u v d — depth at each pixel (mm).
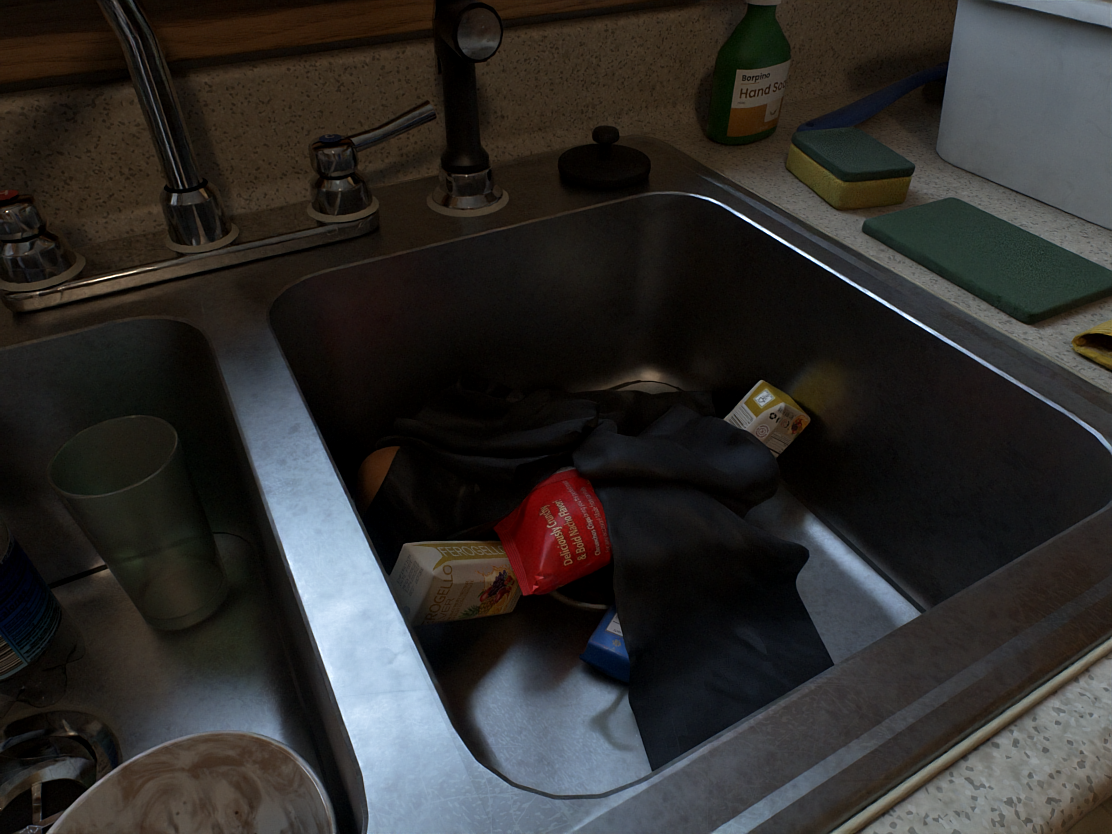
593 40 678
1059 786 261
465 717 473
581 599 545
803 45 799
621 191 631
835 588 555
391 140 640
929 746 269
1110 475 387
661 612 507
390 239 563
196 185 501
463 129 568
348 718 276
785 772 262
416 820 249
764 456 560
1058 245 568
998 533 470
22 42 489
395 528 553
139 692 488
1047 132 596
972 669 293
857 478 562
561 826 248
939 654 298
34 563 533
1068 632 305
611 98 721
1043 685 291
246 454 386
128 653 510
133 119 538
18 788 472
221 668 501
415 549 465
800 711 280
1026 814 253
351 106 608
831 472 584
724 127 704
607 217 621
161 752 398
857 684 288
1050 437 425
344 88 597
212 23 535
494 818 250
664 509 515
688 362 710
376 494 547
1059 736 274
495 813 251
